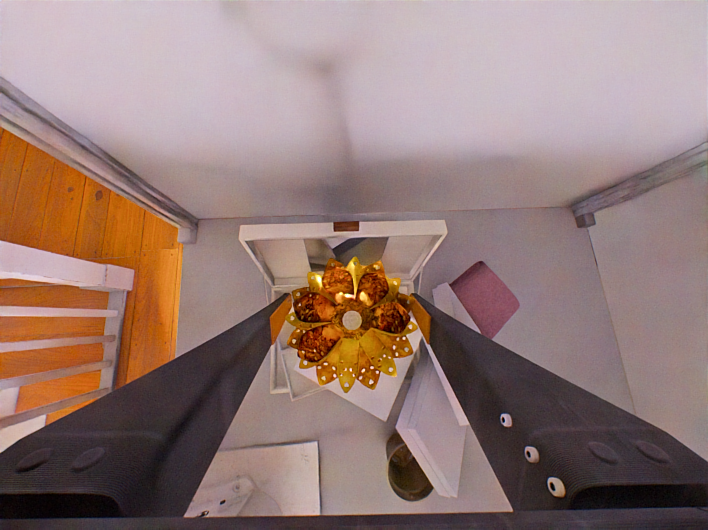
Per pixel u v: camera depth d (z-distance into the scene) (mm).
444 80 288
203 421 72
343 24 227
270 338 132
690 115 371
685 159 468
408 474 507
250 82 275
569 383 76
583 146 428
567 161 470
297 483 503
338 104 311
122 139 343
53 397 1688
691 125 393
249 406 536
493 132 379
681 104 348
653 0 224
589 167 497
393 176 482
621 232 602
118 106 293
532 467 58
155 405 66
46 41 223
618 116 363
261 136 356
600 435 57
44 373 925
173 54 242
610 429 59
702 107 356
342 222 350
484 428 79
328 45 243
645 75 299
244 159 403
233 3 206
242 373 98
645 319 563
